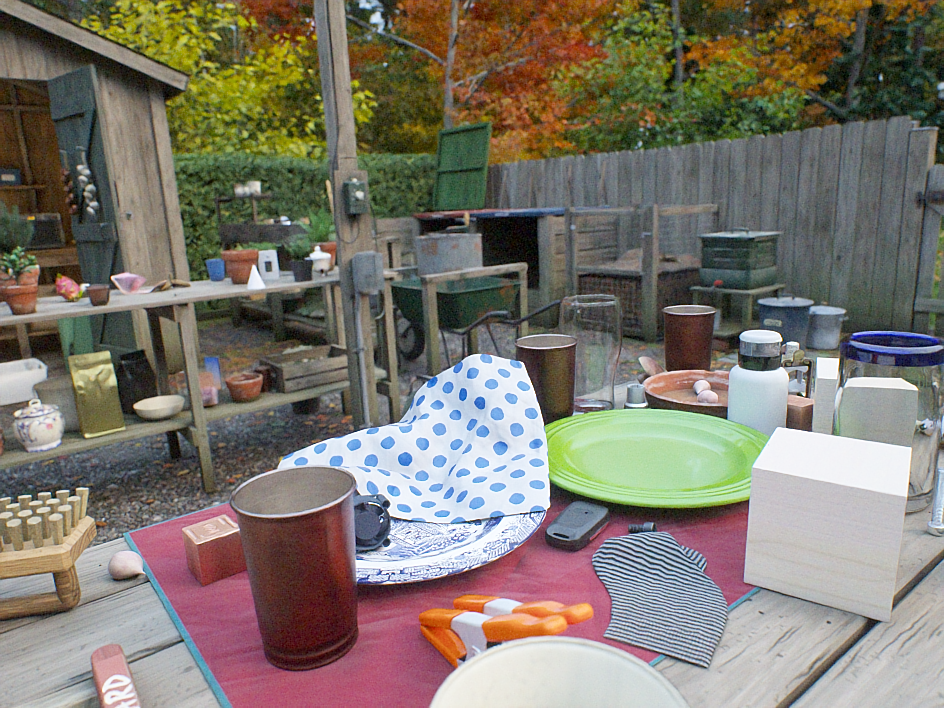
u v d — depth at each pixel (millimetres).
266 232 5421
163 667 439
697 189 5759
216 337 6093
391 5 26150
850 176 4779
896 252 4633
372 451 697
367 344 2927
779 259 5296
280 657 427
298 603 412
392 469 687
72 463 3132
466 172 7846
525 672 285
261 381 2915
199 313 6978
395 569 507
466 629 400
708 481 655
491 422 687
